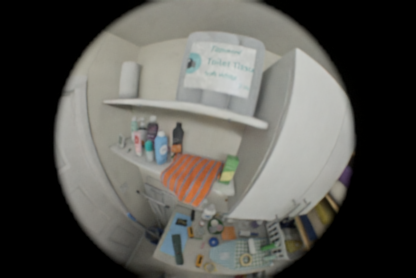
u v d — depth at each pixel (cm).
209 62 24.0
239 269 25.0
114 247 28.5
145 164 38.9
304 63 9.2
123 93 36.5
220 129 49.7
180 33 27.9
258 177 22.5
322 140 14.1
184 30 25.6
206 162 44.9
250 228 66.3
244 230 64.7
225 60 22.7
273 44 21.6
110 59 22.7
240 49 20.0
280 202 25.0
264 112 26.8
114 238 34.6
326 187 18.4
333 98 8.8
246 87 24.8
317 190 20.0
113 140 44.7
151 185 80.3
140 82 46.4
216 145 53.6
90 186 28.6
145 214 88.8
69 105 12.8
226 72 24.3
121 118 47.9
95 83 21.6
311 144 15.6
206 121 49.5
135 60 39.1
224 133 50.1
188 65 25.5
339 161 13.1
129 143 51.2
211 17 16.4
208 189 32.3
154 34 25.8
